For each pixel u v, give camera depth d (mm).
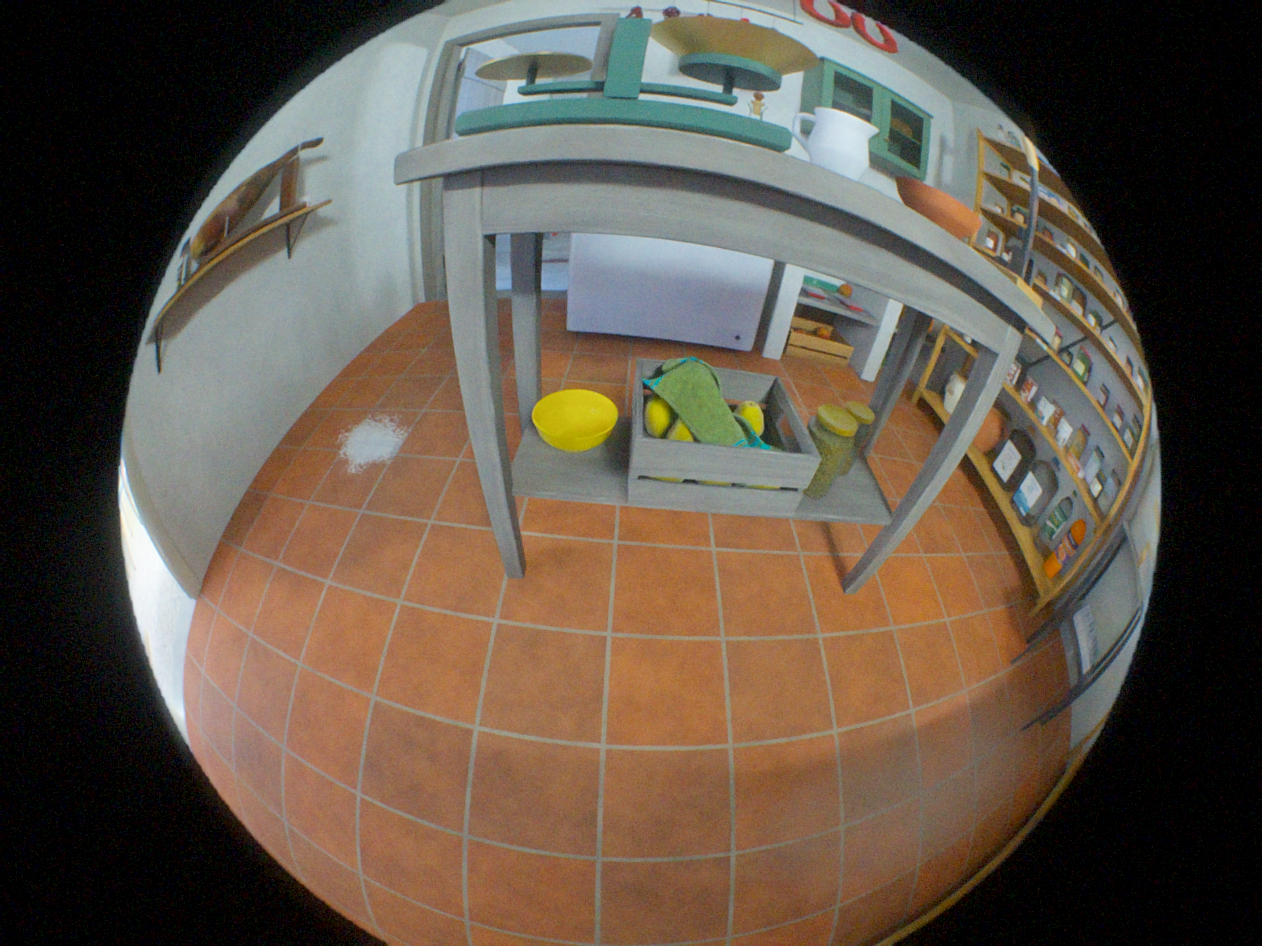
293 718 484
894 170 1294
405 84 795
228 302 571
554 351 1680
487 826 473
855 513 767
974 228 280
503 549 797
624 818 531
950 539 1118
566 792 558
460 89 1173
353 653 662
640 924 340
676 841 499
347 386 1392
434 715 619
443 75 940
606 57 1042
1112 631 355
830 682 757
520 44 1414
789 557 1010
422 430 1219
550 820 510
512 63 213
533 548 949
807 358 1967
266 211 539
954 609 903
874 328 1750
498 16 576
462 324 453
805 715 701
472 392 529
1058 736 408
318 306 1171
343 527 895
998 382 456
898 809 492
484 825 473
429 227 1771
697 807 555
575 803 544
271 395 999
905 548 1070
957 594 944
